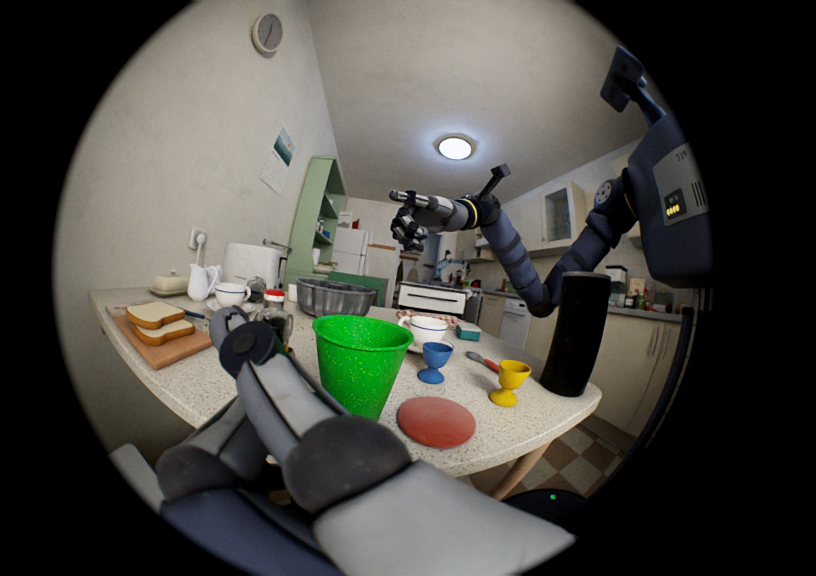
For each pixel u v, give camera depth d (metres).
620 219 0.175
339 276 1.324
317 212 1.490
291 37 0.415
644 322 0.334
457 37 0.506
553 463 0.367
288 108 0.836
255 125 0.633
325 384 0.129
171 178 0.303
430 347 0.289
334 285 0.583
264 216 1.015
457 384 0.249
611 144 0.604
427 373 0.262
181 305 0.288
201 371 0.140
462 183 2.624
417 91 1.133
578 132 0.801
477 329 0.492
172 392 0.082
